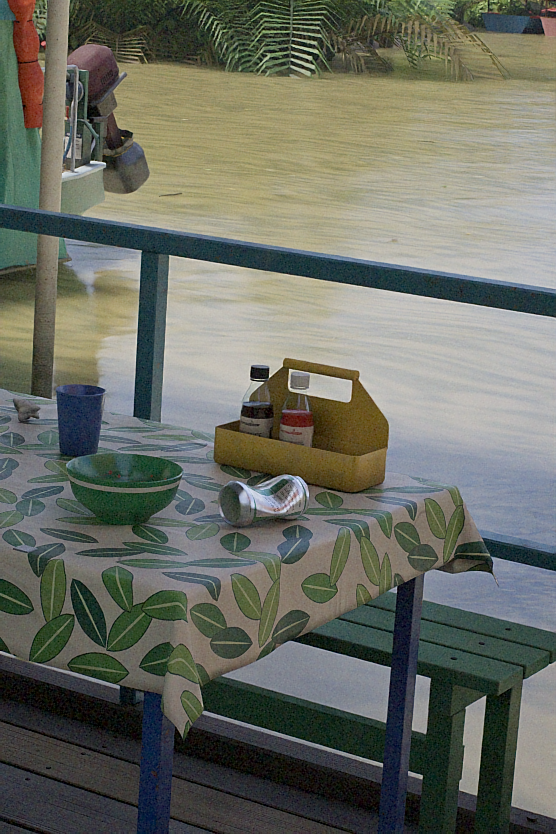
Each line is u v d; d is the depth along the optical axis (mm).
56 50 8509
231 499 2776
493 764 3428
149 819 2596
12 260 11876
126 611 2527
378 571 2887
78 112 13063
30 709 4121
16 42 11646
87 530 2724
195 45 34043
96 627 2553
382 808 3179
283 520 2832
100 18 34119
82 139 13079
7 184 11639
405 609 3101
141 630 2517
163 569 2581
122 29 34086
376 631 3338
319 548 2749
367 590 2862
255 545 2706
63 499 2863
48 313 8750
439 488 3053
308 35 35361
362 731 3442
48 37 8511
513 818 3627
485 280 3509
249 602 2613
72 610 2571
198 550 2669
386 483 3063
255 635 2629
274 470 3053
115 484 2704
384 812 3178
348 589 2819
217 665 2570
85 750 3934
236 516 2770
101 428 3286
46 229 3965
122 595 2530
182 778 3839
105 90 13541
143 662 2519
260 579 2631
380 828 3186
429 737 3244
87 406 3077
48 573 2588
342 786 3779
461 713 3240
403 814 3189
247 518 2761
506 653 3274
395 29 34133
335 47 33930
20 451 3112
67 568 2574
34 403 3293
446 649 3274
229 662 2591
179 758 3924
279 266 3697
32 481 2946
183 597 2491
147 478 2845
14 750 3912
